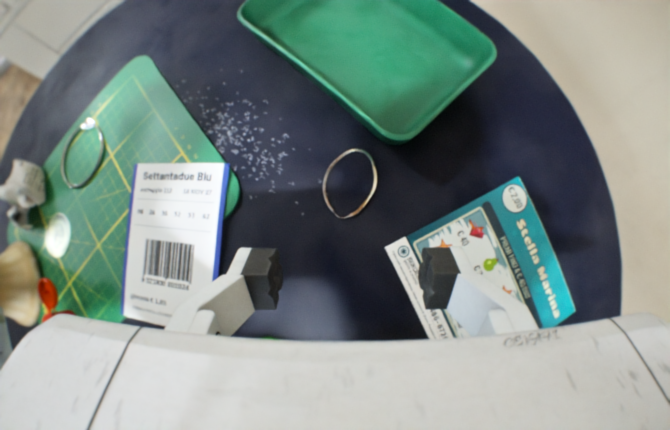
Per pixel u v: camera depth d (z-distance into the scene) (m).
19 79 1.421
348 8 0.175
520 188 0.163
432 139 0.169
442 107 0.142
